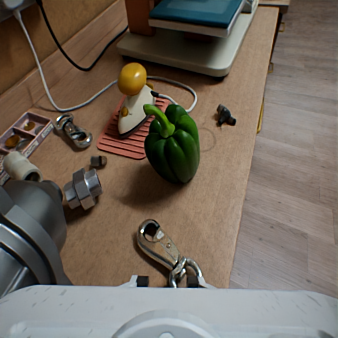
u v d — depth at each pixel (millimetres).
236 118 422
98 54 633
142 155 387
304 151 1509
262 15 671
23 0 410
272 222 1246
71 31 591
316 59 2120
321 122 1646
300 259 1121
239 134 398
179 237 300
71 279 282
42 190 253
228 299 115
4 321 96
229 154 373
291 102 1807
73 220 331
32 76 499
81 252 301
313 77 1967
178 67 519
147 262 285
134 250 295
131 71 382
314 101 1786
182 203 329
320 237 1174
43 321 96
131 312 102
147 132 420
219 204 322
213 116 432
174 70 542
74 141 410
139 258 289
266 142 1589
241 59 541
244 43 585
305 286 1052
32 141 417
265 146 1568
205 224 306
